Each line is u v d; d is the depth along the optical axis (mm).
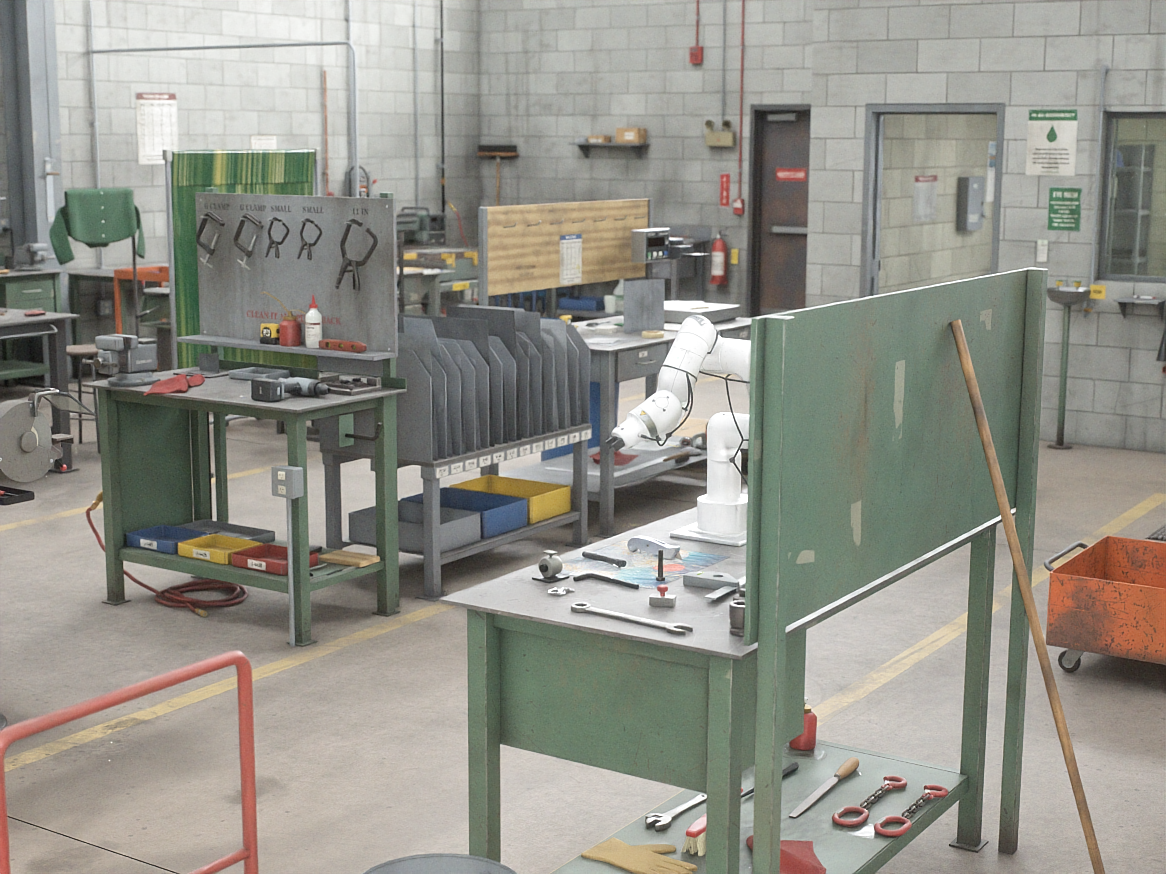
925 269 12443
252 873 3060
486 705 3528
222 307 6973
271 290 6812
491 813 3582
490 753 3557
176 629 6423
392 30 15897
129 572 7253
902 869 4349
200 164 9272
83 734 5291
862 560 3514
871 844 4012
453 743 5237
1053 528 8168
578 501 7726
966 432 3950
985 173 13277
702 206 15915
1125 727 5407
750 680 3430
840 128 10973
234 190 9524
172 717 5453
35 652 6126
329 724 5399
